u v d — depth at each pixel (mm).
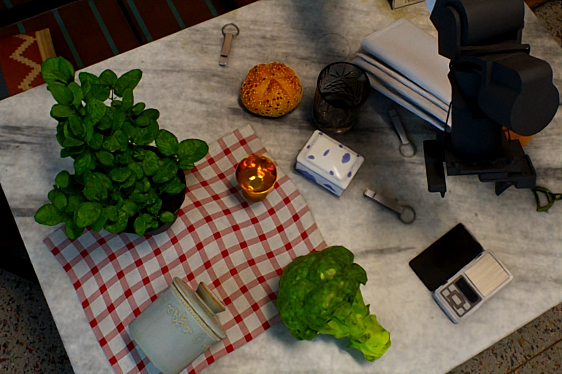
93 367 750
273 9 981
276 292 804
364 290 816
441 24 574
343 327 733
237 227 834
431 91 825
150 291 791
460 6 543
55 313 771
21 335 1465
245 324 784
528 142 925
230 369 763
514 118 530
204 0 1333
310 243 832
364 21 987
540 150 922
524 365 1538
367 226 851
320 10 988
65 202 638
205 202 844
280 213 846
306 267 705
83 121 616
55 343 1464
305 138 896
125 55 925
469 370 1522
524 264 849
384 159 894
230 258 816
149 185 710
